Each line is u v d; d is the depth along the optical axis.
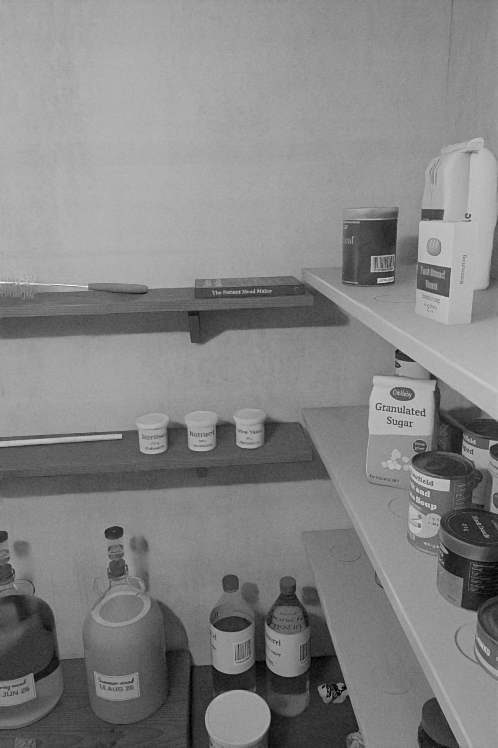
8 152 1.097
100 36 1.056
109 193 1.129
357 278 0.913
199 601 1.397
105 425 1.258
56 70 1.066
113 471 1.103
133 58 1.070
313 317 1.227
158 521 1.330
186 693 1.293
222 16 1.063
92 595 1.370
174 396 1.251
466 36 1.035
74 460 1.115
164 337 1.215
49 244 1.147
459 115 1.076
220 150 1.124
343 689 1.311
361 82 1.109
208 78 1.088
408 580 0.691
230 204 1.152
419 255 0.672
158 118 1.100
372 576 1.188
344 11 1.074
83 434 1.242
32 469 1.089
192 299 1.031
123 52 1.066
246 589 1.397
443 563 0.650
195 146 1.118
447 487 0.709
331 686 1.323
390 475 0.907
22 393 1.225
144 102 1.091
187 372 1.239
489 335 0.574
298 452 1.124
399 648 0.996
